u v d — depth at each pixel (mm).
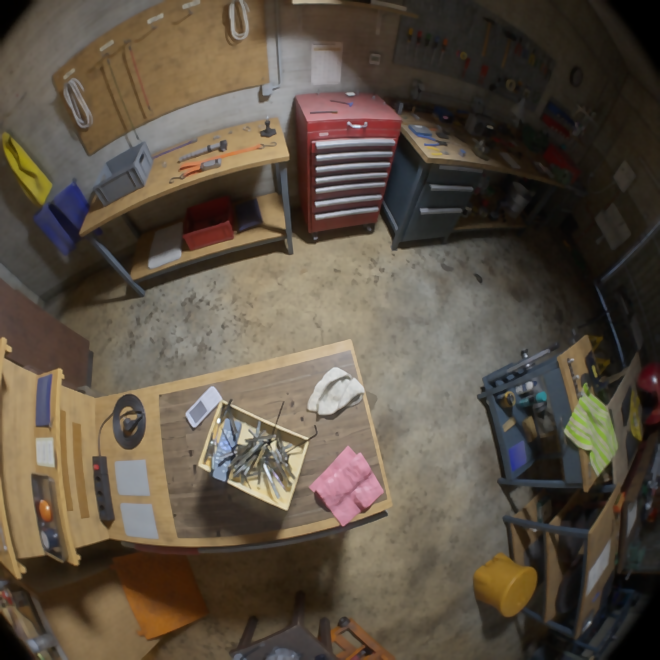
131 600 660
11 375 299
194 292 1837
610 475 690
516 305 1901
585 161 1709
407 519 1296
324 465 683
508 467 1247
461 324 1804
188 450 676
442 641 870
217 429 554
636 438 616
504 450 1297
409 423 1529
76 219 1230
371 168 1456
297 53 1022
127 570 769
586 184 1855
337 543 1243
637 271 1285
